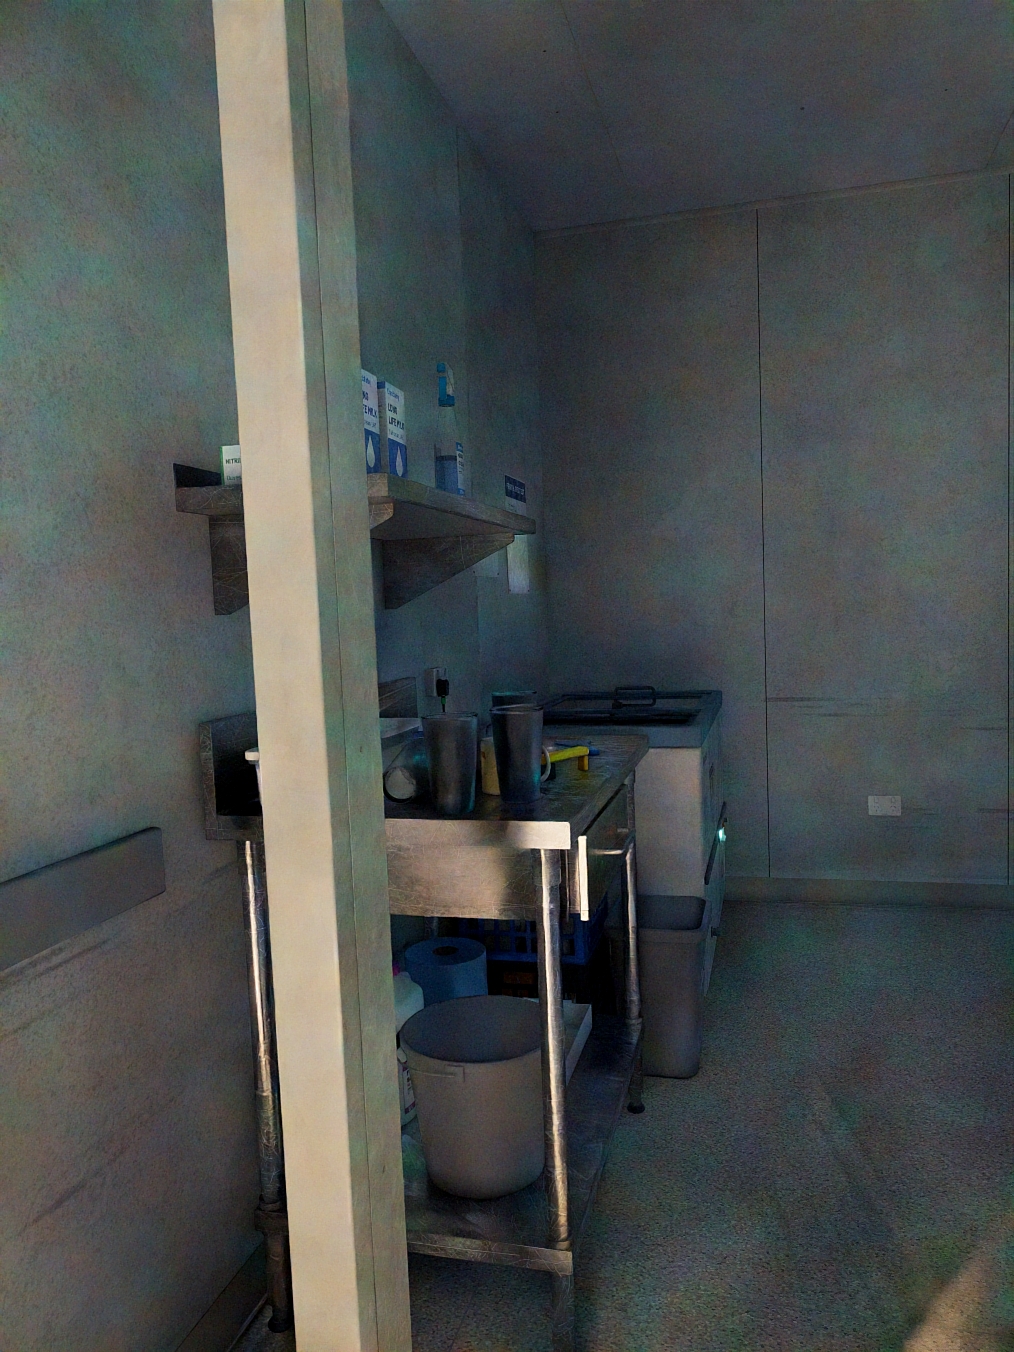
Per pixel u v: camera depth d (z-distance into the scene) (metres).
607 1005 2.745
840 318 3.628
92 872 1.298
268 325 0.995
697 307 3.754
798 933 3.509
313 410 1.009
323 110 1.040
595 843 1.588
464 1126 1.618
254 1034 1.617
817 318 3.648
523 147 3.169
